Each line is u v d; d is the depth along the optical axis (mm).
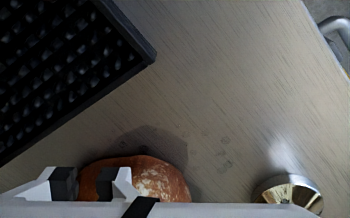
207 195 322
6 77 257
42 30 229
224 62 249
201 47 244
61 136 291
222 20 233
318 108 267
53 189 181
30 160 307
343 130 277
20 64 250
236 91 262
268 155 293
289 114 271
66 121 265
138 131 285
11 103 259
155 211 137
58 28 235
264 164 299
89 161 305
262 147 289
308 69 250
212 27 236
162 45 244
